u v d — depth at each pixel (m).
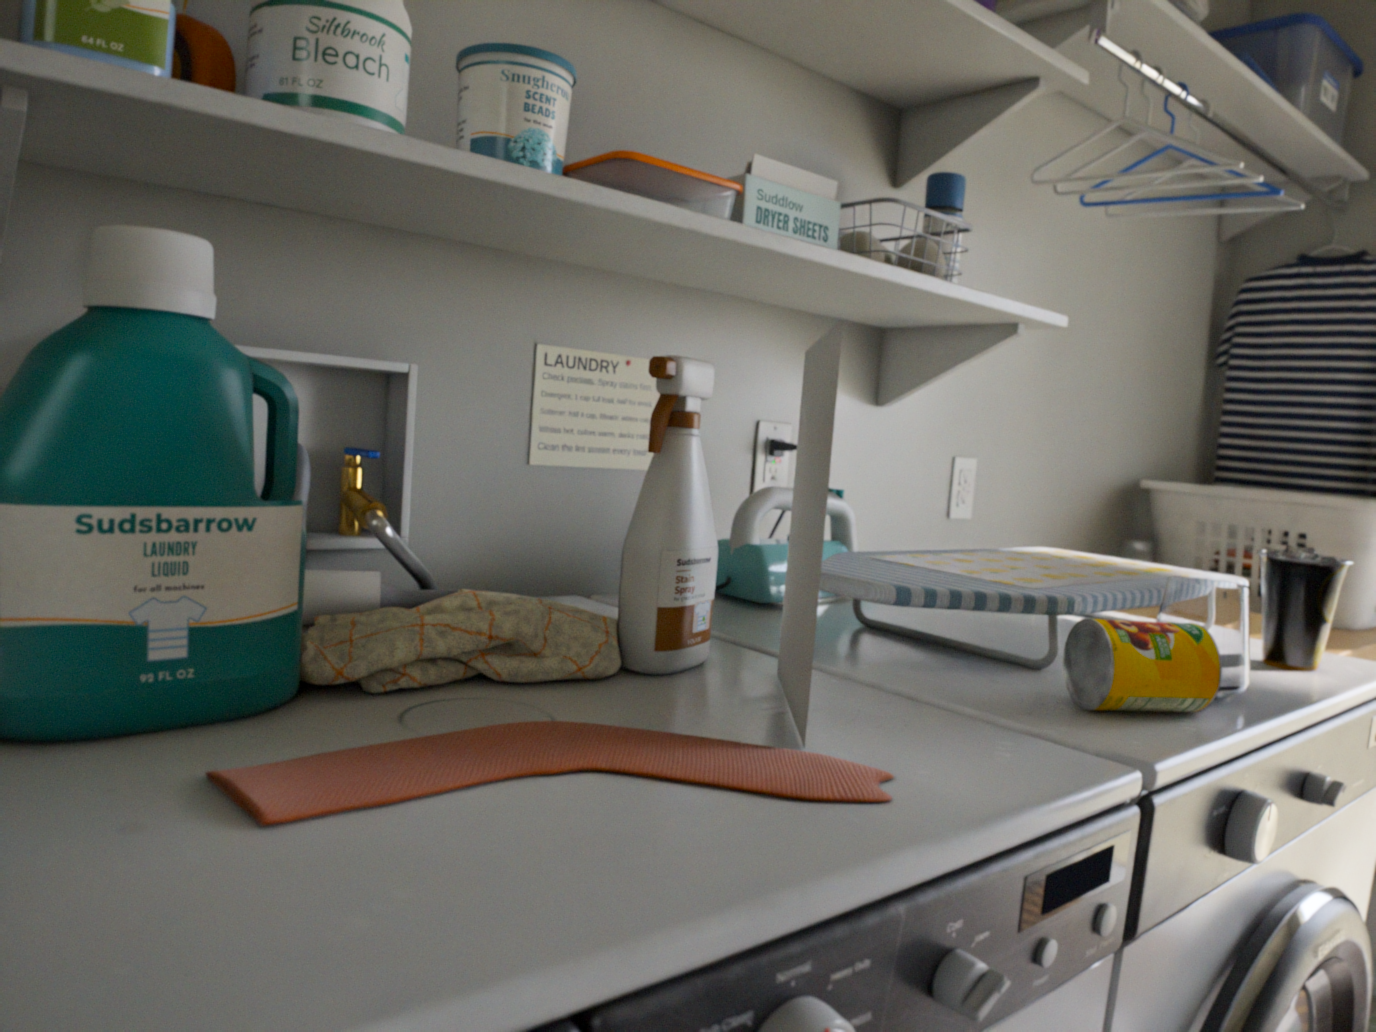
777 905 0.430
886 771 0.607
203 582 0.577
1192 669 0.782
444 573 1.172
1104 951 0.644
